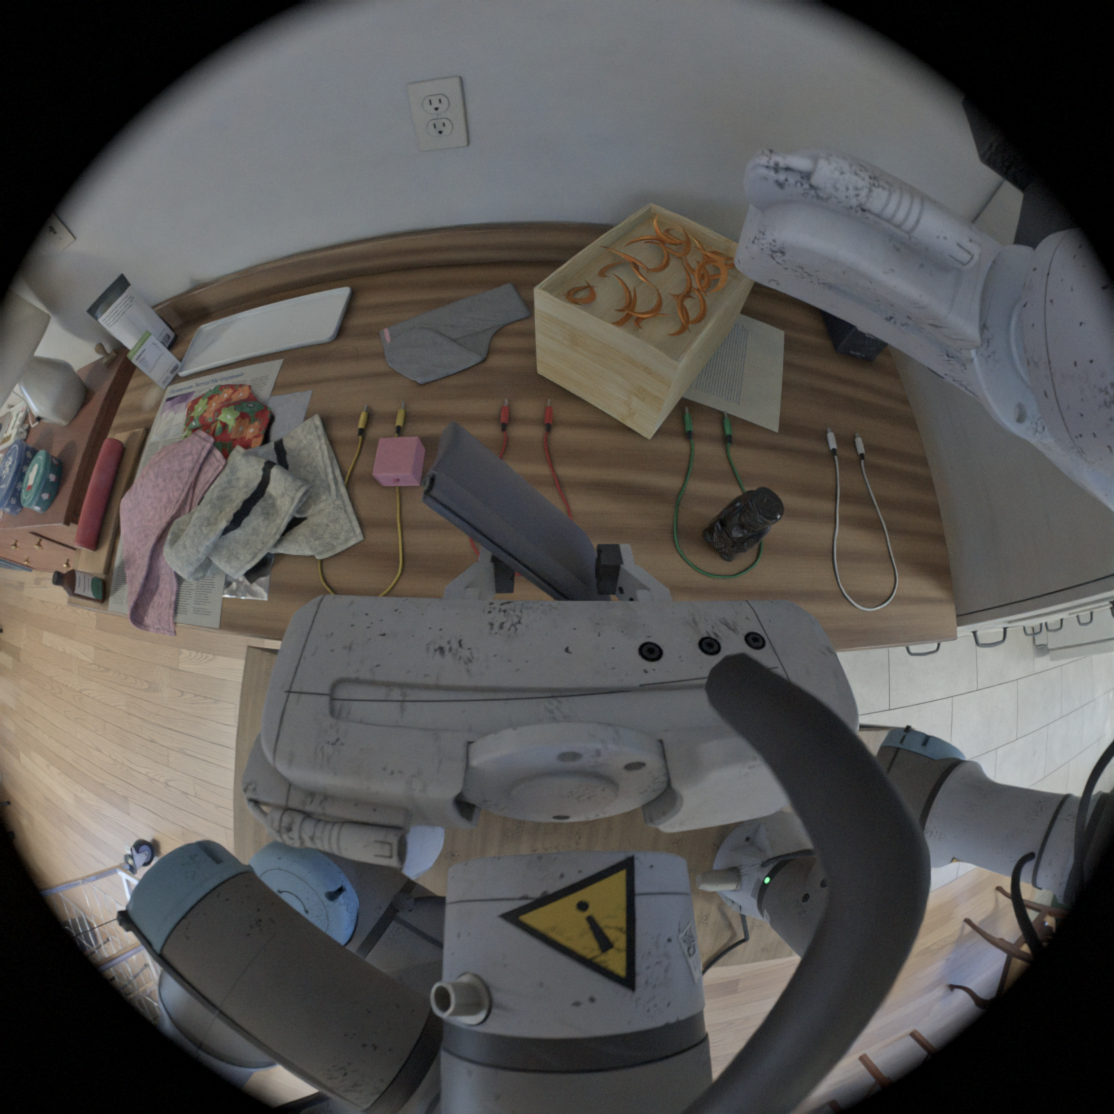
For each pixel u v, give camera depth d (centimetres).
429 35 22.7
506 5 19.8
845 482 52.2
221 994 6.0
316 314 57.5
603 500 50.5
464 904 7.5
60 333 46.9
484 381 54.3
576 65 28.6
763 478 51.8
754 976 101.1
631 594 18.6
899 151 29.3
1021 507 38.8
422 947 21.0
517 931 6.5
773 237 8.7
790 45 20.3
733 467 51.7
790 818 37.9
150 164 25.4
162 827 106.7
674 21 21.0
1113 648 79.0
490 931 6.7
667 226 47.0
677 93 31.4
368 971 9.9
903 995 89.4
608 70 29.2
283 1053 5.5
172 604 45.5
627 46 25.4
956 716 124.7
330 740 10.6
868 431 54.5
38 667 116.6
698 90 30.4
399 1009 8.7
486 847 39.5
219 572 46.7
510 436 52.3
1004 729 122.1
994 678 128.1
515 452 51.8
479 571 17.8
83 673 119.3
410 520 49.5
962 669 129.5
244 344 56.4
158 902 7.0
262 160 34.5
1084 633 98.2
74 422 54.5
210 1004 5.6
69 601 45.1
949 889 104.3
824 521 50.7
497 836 39.8
